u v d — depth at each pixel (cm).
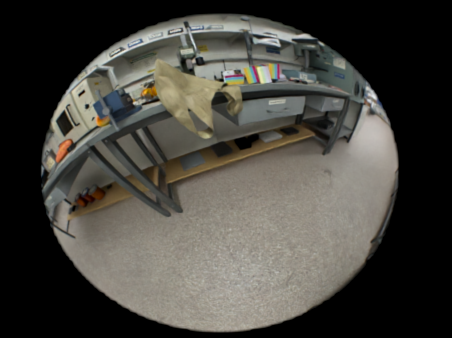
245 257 68.7
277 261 62.3
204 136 46.4
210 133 46.7
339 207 76.4
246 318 31.7
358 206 69.4
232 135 135.9
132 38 26.4
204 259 71.1
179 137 115.4
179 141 118.8
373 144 120.5
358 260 34.9
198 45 54.0
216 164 108.8
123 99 28.5
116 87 57.0
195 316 35.4
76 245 69.3
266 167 123.2
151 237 86.0
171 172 110.5
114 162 104.9
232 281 57.4
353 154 114.4
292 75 55.6
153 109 34.0
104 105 22.0
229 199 103.7
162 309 37.7
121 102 25.6
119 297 35.7
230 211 95.6
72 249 61.5
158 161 127.1
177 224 93.1
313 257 56.7
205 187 116.7
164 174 134.3
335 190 88.5
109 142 38.0
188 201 108.0
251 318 30.9
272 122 139.3
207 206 101.9
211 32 37.1
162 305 41.2
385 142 117.0
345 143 132.5
